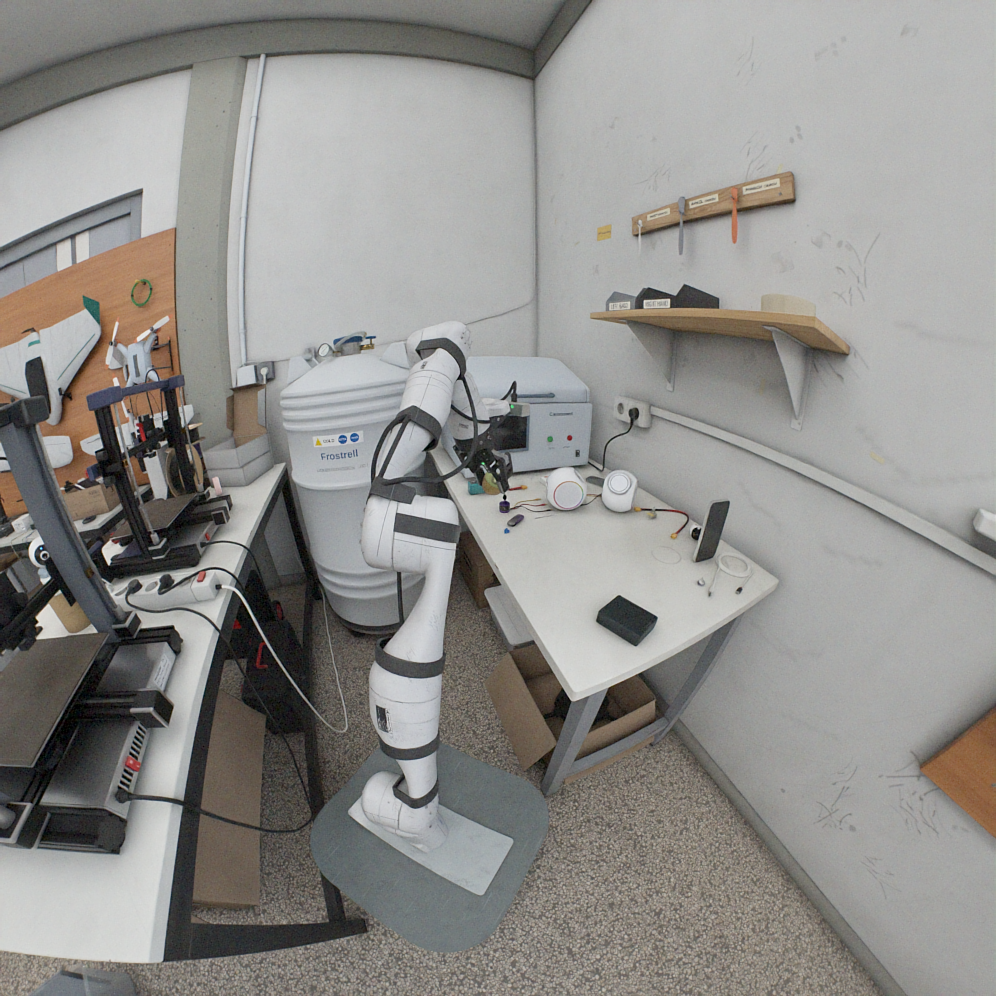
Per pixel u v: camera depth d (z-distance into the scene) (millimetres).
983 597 156
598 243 983
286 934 173
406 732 330
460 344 481
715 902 354
